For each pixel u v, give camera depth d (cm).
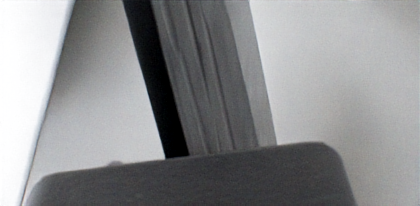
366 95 34.4
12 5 22.6
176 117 16.8
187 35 17.7
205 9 19.1
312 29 33.6
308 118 33.9
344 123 34.2
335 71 34.0
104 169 11.3
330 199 9.9
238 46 21.9
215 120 19.1
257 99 23.6
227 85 20.4
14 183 22.9
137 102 32.3
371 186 34.7
